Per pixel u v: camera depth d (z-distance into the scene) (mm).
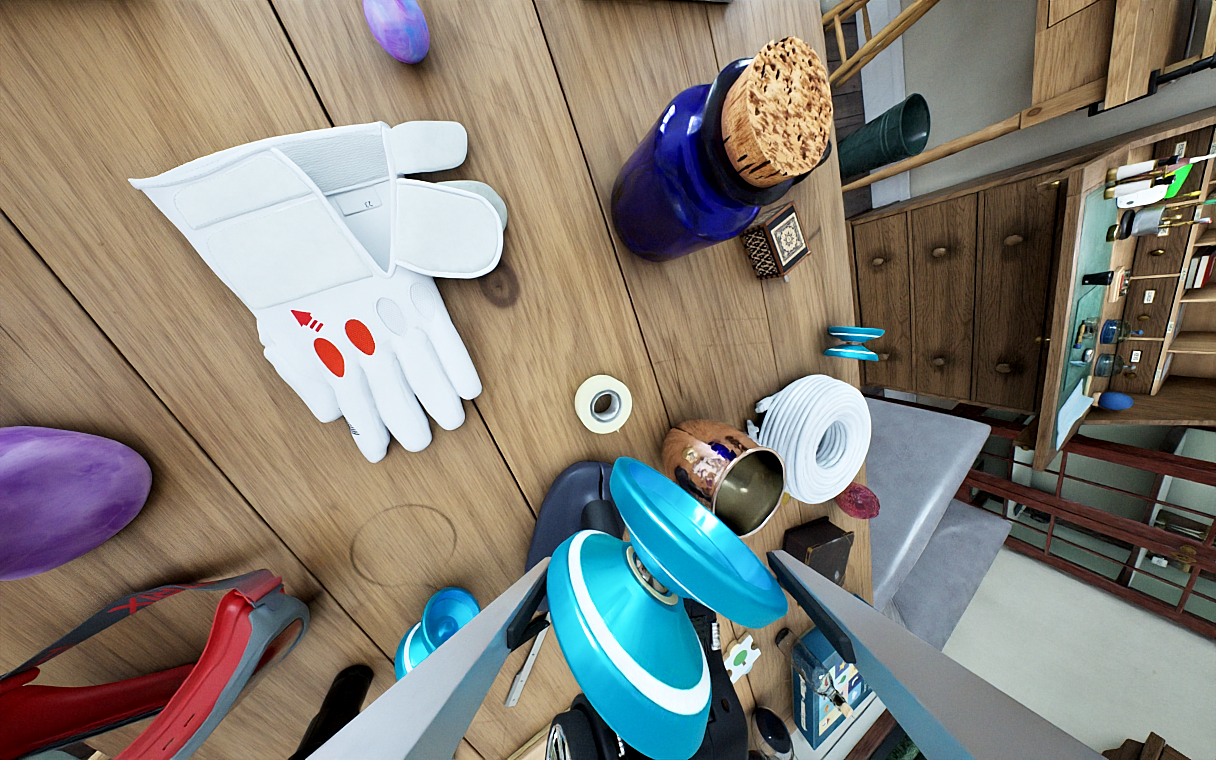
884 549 678
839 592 55
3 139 130
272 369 180
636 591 68
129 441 161
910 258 1132
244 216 152
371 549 217
